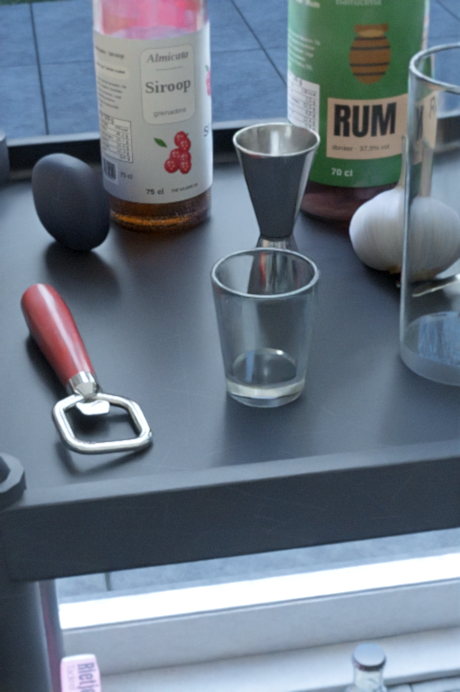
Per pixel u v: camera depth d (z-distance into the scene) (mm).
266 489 502
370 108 706
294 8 702
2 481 487
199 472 504
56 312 619
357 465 506
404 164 681
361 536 524
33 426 572
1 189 804
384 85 700
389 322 649
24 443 561
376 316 655
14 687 532
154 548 508
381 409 580
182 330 645
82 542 500
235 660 1397
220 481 498
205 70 707
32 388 600
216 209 772
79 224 700
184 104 702
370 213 672
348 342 632
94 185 694
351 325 647
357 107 705
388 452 513
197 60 697
